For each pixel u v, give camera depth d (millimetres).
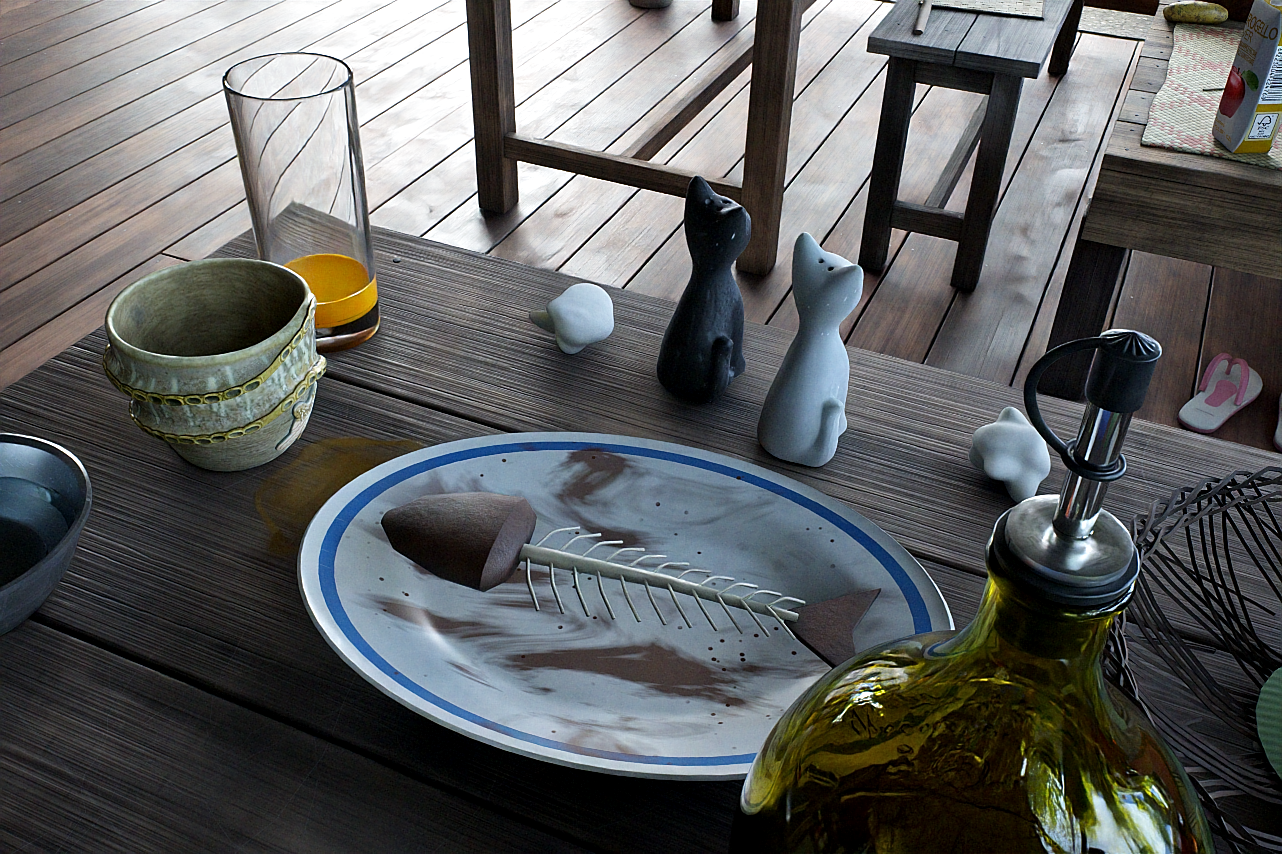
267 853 428
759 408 643
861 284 550
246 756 460
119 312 567
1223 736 478
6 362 1947
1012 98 1978
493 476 565
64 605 519
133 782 450
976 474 603
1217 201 1646
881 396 654
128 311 575
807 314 565
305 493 579
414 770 458
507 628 504
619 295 731
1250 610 533
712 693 479
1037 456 577
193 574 535
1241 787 437
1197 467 612
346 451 606
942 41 1946
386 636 483
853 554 526
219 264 598
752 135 2072
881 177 2142
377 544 527
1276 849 408
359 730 470
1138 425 639
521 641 498
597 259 2256
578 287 684
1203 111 1784
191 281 599
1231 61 1946
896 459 611
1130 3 3091
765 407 603
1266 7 1579
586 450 577
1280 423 1871
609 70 3000
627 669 488
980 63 1913
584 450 577
